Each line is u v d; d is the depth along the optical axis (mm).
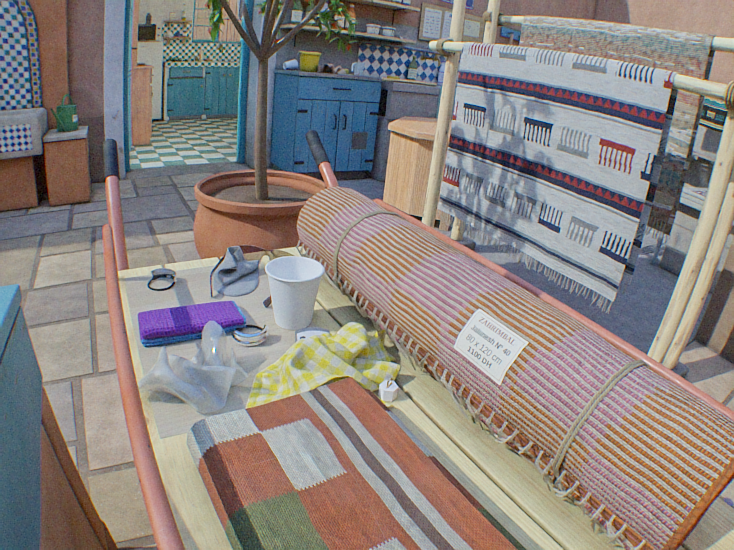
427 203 2365
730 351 1745
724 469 300
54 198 2544
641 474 341
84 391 1198
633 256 1445
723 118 3804
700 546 382
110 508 870
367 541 337
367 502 374
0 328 406
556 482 428
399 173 2874
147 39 5507
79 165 2558
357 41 3738
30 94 2460
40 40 2359
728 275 1727
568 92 1486
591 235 1515
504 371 476
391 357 672
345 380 527
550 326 486
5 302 467
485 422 538
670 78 1151
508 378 474
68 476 578
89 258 1976
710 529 402
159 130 5323
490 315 523
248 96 3669
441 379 559
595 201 1479
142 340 619
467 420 571
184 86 6017
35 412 483
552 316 501
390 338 669
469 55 1857
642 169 1305
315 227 825
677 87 1151
